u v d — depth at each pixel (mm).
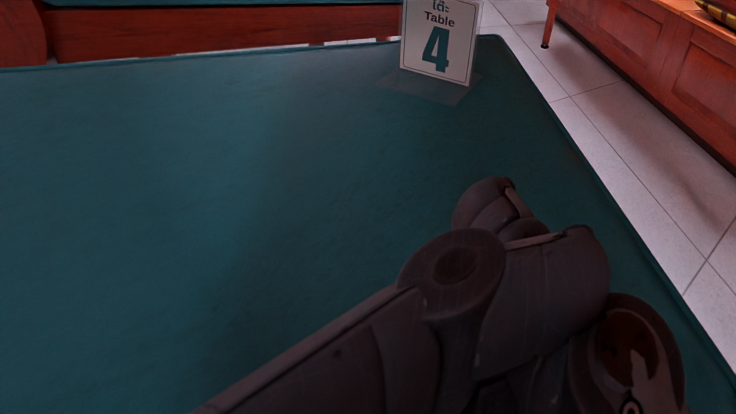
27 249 117
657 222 653
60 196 133
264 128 187
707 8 902
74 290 111
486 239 50
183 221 137
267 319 118
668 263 578
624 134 896
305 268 135
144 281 118
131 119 171
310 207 156
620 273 166
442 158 203
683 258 595
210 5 325
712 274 582
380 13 436
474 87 275
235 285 124
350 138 194
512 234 65
